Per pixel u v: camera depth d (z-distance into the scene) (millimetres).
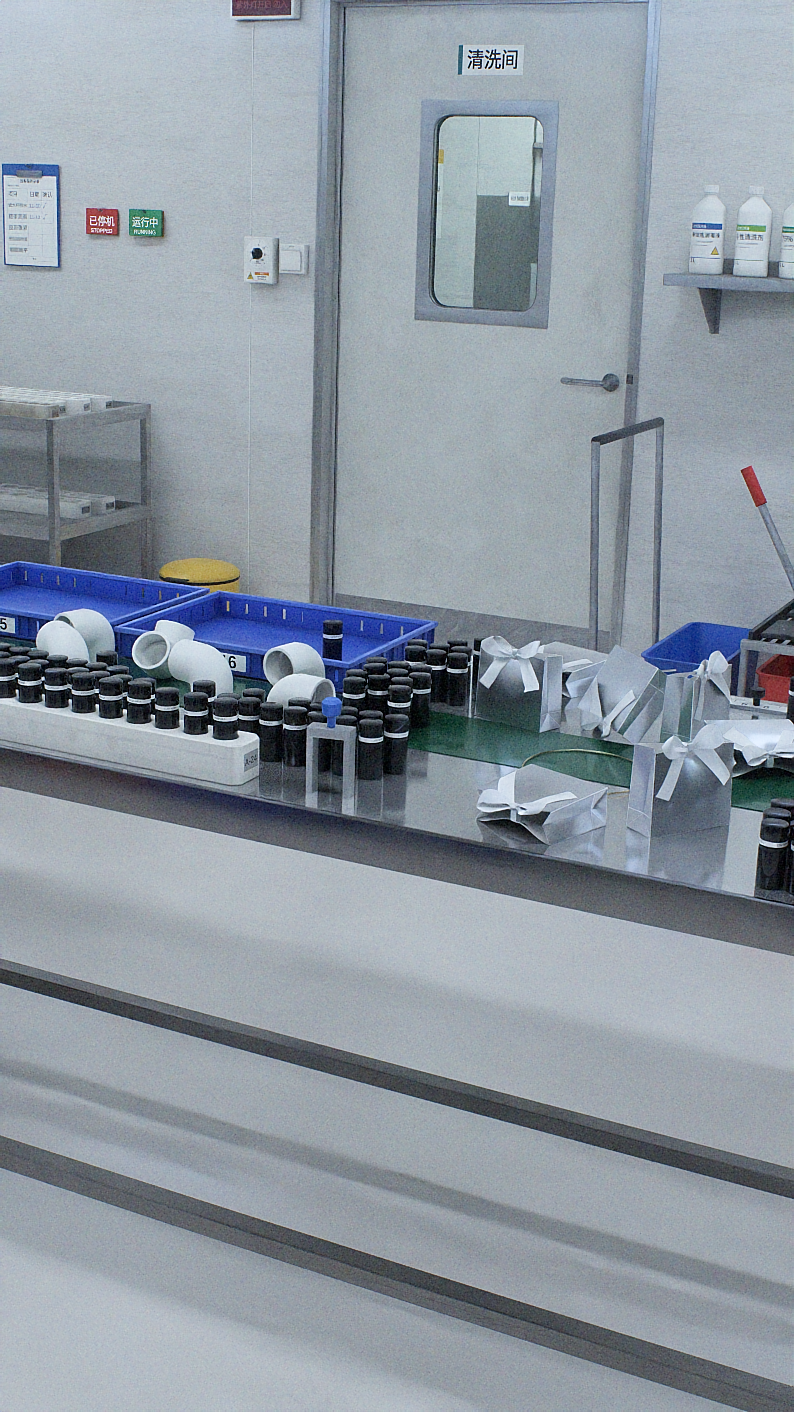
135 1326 2417
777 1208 2748
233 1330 2415
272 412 5447
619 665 2366
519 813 1969
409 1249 2616
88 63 5449
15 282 5768
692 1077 3155
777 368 4715
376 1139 2919
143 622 2717
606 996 3466
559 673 2370
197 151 5349
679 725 2296
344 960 3593
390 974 3536
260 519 5558
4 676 2266
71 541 5914
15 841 4181
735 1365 2371
